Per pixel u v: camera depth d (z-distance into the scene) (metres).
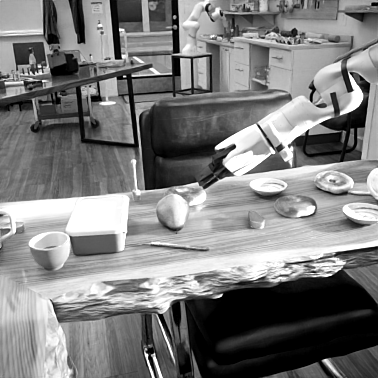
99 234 0.888
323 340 1.139
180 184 1.409
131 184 3.411
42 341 0.678
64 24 6.385
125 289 0.812
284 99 1.452
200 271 0.845
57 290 0.800
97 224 0.911
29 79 3.250
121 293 0.808
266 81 4.344
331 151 3.945
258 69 4.856
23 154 4.215
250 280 0.843
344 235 0.959
